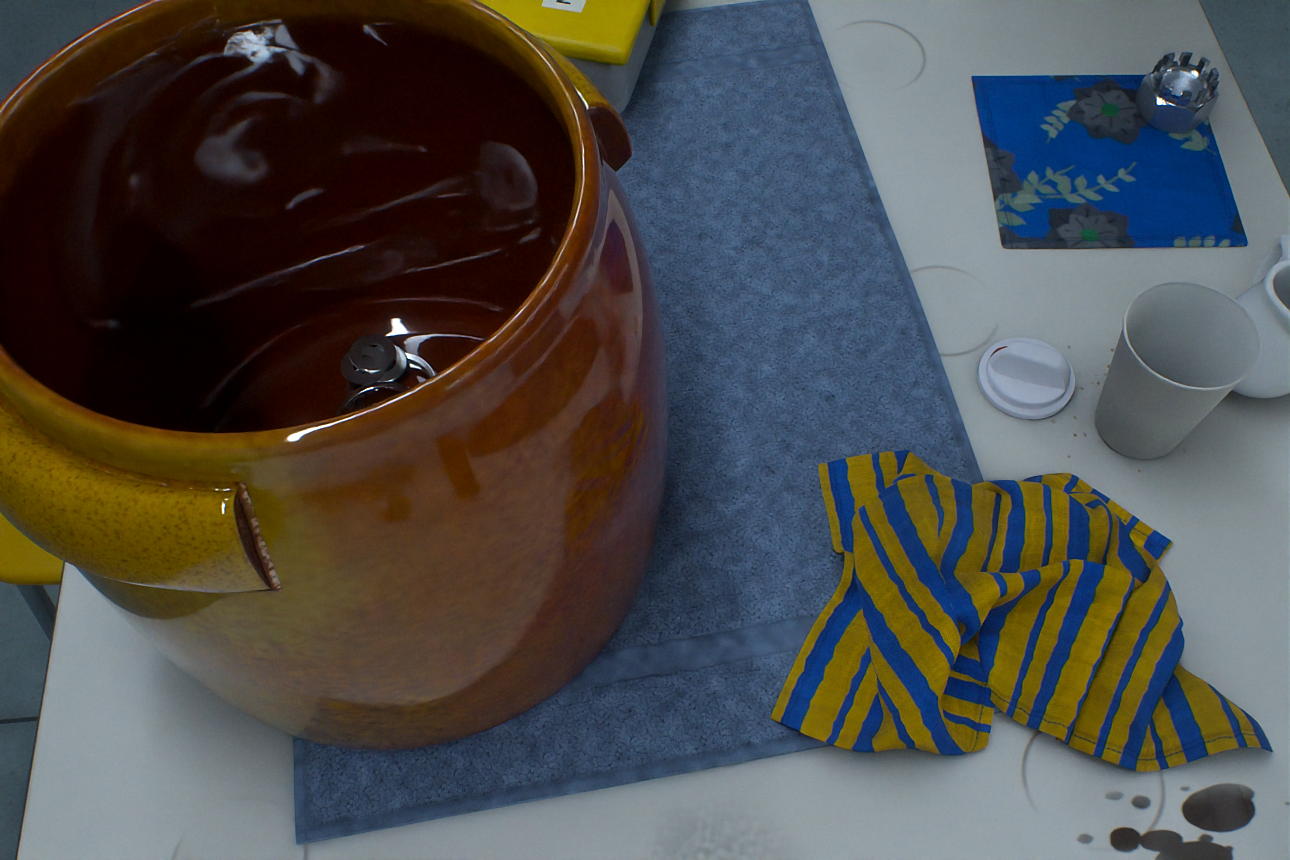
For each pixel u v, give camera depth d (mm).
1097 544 672
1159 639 628
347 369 717
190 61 541
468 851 611
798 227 809
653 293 534
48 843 612
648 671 654
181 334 664
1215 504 712
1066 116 866
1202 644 668
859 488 707
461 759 630
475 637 516
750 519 700
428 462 432
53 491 416
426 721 580
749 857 610
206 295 665
